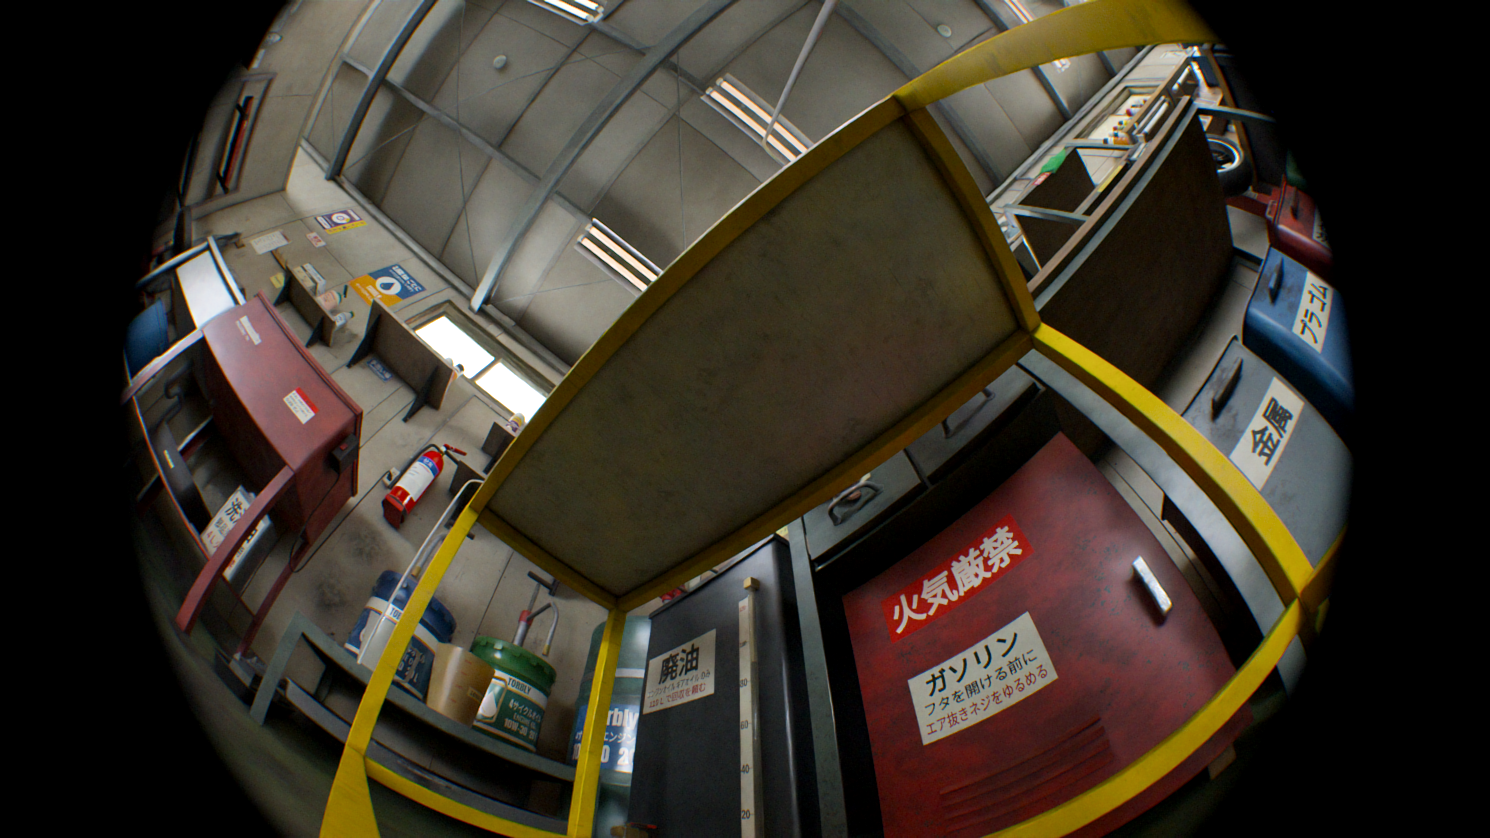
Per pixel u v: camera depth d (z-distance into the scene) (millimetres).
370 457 1149
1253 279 320
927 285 443
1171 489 243
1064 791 170
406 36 1017
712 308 463
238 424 433
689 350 491
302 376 625
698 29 1462
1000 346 475
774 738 487
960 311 459
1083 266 544
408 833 190
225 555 233
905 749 374
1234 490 121
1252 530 91
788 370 506
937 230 405
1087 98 1399
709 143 1968
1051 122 1627
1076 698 247
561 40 1474
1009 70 140
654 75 1701
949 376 508
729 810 420
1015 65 131
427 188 1905
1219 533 160
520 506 633
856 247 423
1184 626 174
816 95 1784
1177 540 457
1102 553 331
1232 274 414
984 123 1755
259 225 790
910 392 522
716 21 1496
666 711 710
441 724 463
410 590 787
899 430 532
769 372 507
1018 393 521
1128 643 232
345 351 1247
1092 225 496
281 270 958
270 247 884
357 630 601
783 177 359
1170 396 614
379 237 1780
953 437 593
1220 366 226
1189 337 579
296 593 588
